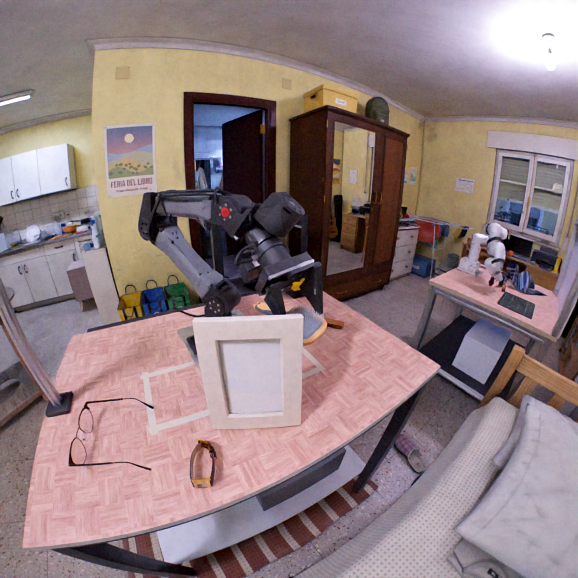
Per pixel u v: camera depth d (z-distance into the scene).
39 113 1.617
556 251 1.890
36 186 1.940
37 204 2.194
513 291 1.168
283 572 0.537
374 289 2.979
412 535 0.329
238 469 0.301
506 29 0.645
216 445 0.337
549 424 0.336
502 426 0.545
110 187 1.508
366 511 0.770
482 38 0.839
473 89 1.630
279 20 1.120
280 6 0.958
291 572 0.538
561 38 0.446
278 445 0.345
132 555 0.272
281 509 0.655
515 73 1.047
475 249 1.387
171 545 0.478
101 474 0.246
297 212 0.392
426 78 1.729
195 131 3.073
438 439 1.071
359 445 1.109
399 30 1.073
